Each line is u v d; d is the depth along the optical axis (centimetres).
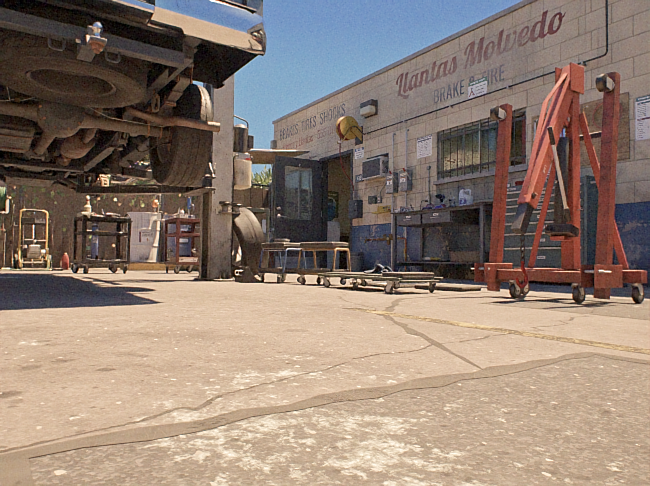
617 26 494.3
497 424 66.5
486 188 620.4
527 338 143.0
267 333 145.9
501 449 57.6
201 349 118.7
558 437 61.9
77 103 295.6
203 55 336.5
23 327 151.6
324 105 934.6
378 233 792.0
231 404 74.1
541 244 497.3
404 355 114.6
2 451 55.1
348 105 870.4
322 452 56.0
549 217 491.0
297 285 425.2
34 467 51.0
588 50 518.0
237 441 59.1
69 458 53.4
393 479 49.3
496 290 313.5
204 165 347.5
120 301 246.4
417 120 726.2
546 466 53.0
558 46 546.1
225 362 104.2
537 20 568.4
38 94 280.5
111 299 257.5
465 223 608.7
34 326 154.1
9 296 268.0
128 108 316.0
